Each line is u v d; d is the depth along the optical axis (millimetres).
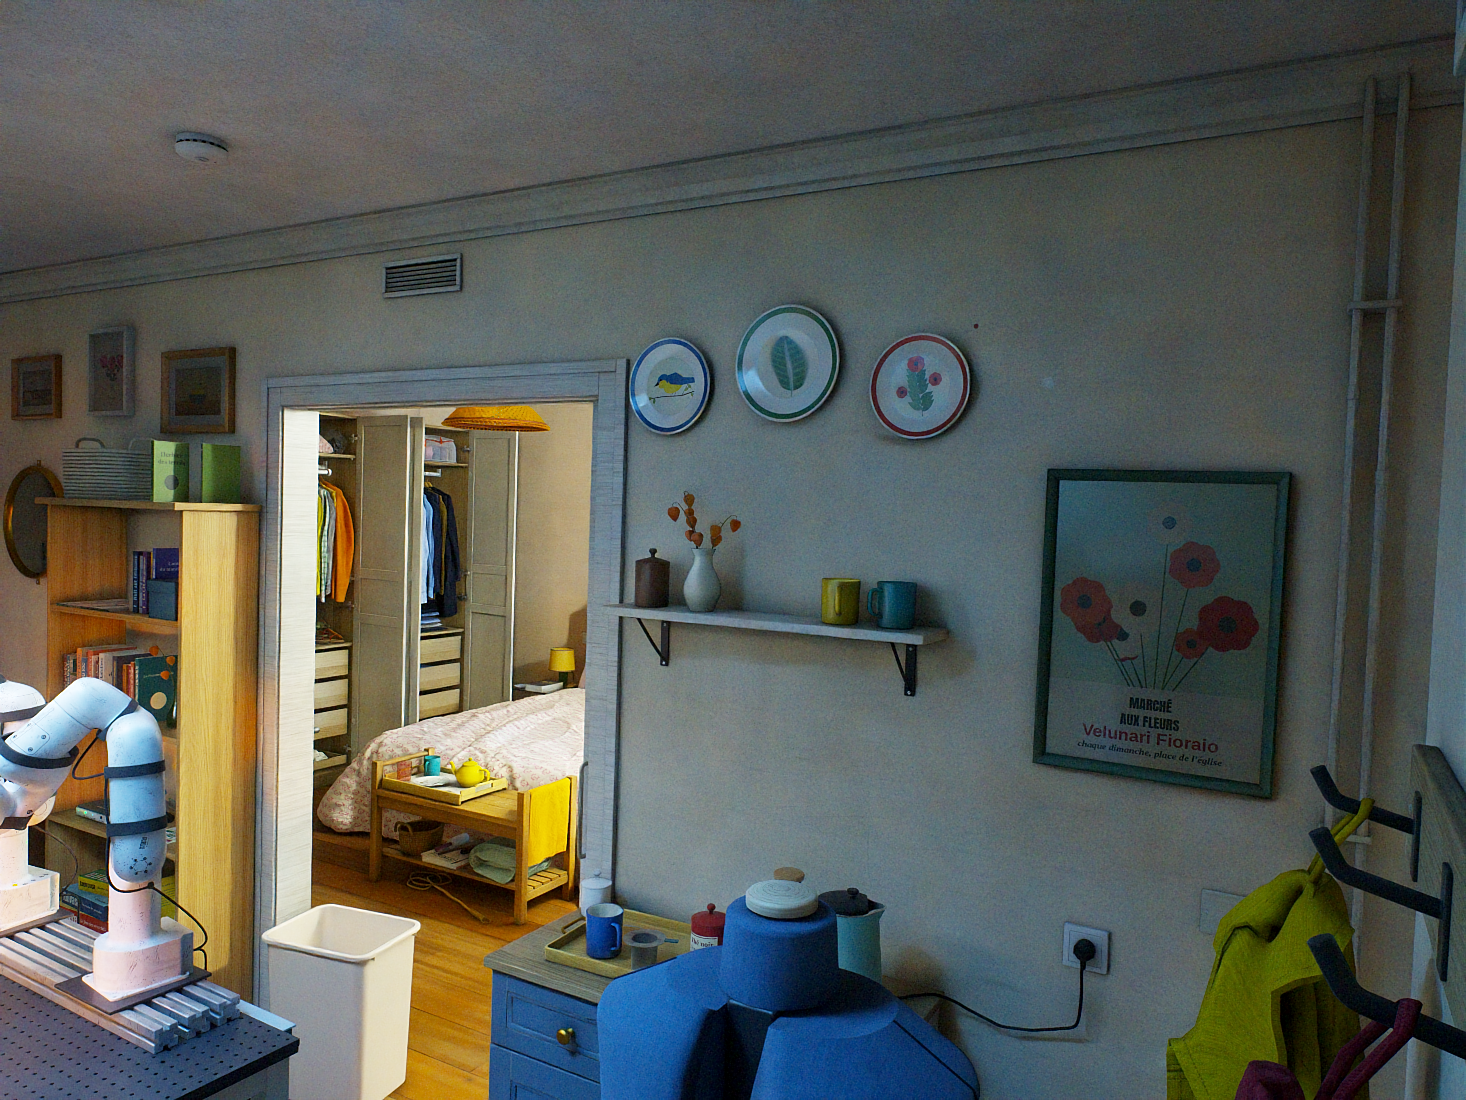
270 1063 1674
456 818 4630
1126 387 1940
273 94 2019
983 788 2089
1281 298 1811
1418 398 1714
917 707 2155
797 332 2263
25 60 1897
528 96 1987
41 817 1989
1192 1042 777
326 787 6459
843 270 2220
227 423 3234
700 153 2273
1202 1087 767
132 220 2992
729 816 2385
